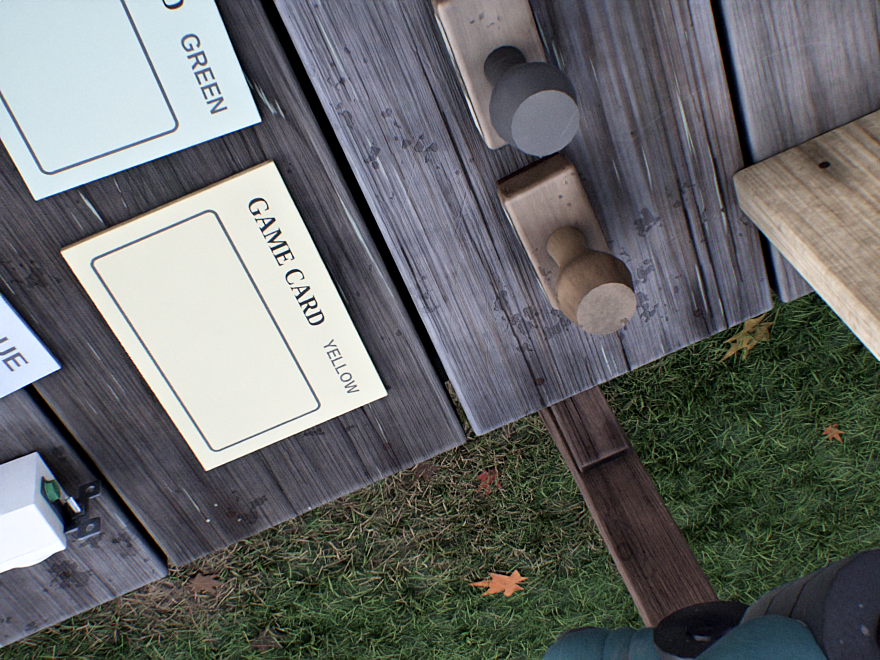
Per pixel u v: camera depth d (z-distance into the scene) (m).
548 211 0.469
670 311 0.540
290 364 0.505
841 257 0.439
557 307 0.499
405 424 0.544
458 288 0.506
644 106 0.474
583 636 0.149
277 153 0.450
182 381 0.497
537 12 0.440
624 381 1.783
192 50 0.416
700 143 0.491
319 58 0.431
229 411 0.512
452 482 1.820
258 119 0.437
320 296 0.488
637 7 0.448
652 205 0.503
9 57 0.403
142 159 0.435
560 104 0.385
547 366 0.543
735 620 0.143
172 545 0.554
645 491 1.052
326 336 0.501
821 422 1.936
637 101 0.472
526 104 0.383
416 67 0.442
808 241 0.452
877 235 0.441
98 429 0.506
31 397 0.492
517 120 0.385
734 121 0.489
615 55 0.458
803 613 0.100
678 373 1.788
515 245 0.499
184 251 0.462
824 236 0.451
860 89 0.493
